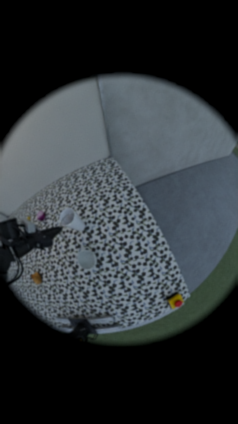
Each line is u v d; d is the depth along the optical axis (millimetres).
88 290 357
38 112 190
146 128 734
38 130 292
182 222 1288
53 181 702
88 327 209
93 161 748
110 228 503
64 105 249
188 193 1506
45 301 281
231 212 1233
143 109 524
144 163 1208
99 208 558
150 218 513
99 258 437
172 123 719
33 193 657
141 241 464
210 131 889
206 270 888
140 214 527
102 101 314
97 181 652
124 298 335
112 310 300
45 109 203
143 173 1389
